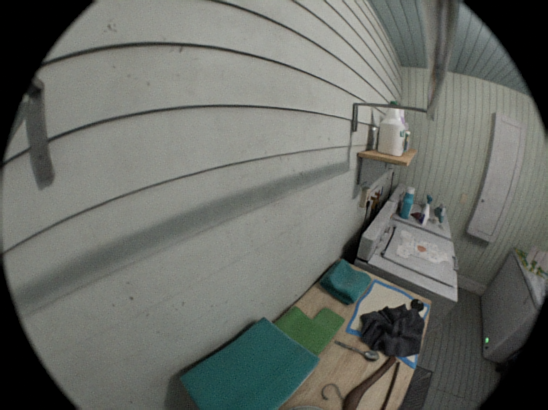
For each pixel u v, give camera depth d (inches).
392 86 42.02
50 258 4.54
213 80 9.27
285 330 23.65
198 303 14.08
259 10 8.48
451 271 28.31
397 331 20.97
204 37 7.32
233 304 17.82
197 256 12.88
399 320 21.43
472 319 39.97
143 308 9.96
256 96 11.99
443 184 57.09
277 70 12.53
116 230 7.88
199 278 13.38
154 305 10.92
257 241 17.38
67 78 3.03
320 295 30.32
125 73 5.41
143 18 4.22
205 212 12.30
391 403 11.47
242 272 17.30
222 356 15.29
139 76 6.06
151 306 10.73
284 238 21.00
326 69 16.75
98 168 6.24
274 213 18.20
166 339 12.25
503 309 25.57
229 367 14.22
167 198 10.01
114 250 7.90
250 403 10.74
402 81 53.23
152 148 8.30
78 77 3.51
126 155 7.28
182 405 15.72
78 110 4.28
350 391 14.59
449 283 25.66
